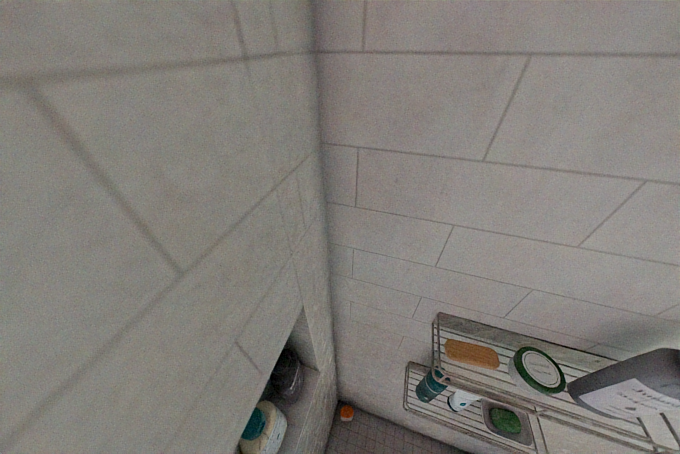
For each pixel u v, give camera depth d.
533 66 0.194
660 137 0.198
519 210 0.278
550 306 0.363
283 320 0.293
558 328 0.390
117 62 0.085
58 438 0.090
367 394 1.080
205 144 0.129
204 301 0.152
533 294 0.358
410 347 0.614
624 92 0.187
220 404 0.194
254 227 0.191
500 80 0.206
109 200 0.091
